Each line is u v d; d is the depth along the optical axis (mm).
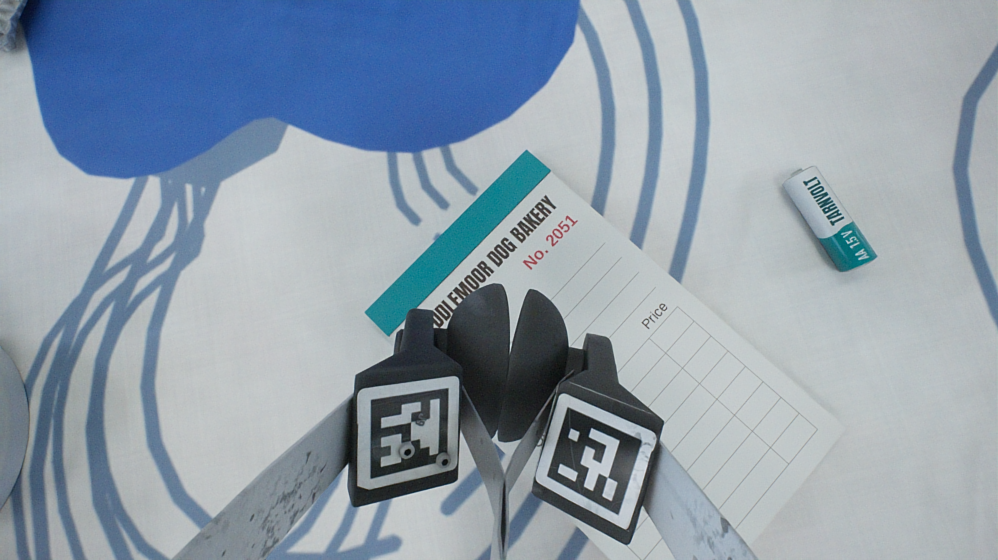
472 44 218
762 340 188
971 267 190
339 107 215
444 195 205
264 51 221
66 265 206
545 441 78
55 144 217
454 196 205
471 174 206
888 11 213
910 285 190
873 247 193
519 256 190
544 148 207
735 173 201
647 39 215
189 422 191
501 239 192
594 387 76
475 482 183
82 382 196
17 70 225
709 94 209
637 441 71
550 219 193
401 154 209
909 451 179
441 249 192
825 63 209
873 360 185
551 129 208
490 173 206
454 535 180
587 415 75
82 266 205
